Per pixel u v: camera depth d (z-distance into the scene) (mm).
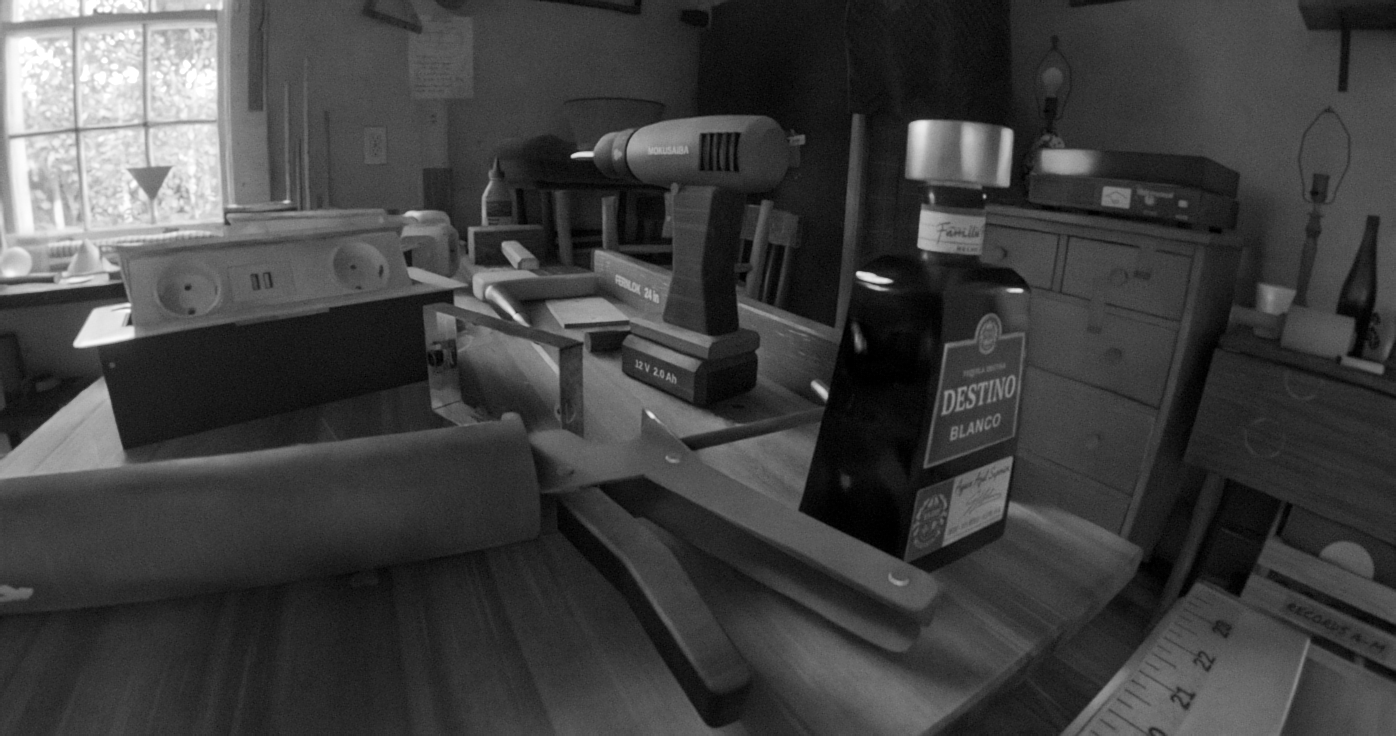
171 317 299
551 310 638
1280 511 890
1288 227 1030
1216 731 114
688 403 396
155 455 265
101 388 344
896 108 1271
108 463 248
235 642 156
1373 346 737
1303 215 994
